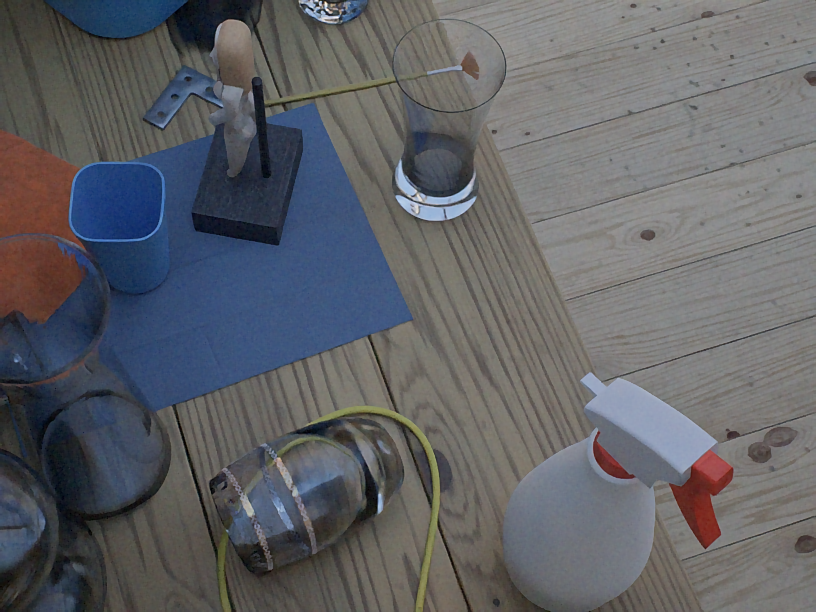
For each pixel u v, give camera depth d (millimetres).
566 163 2120
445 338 991
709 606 1815
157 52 1096
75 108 1069
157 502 929
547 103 2168
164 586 903
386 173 1053
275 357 979
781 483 1896
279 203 1002
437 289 1009
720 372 1969
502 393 974
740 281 2036
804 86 2200
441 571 914
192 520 924
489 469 948
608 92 2181
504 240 1030
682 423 656
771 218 2087
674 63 2211
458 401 970
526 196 2090
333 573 911
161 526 921
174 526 921
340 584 908
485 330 995
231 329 987
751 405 1948
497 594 909
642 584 915
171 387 965
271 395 967
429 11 1124
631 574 817
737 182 2114
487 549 922
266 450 874
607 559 780
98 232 979
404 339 990
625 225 2073
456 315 1000
